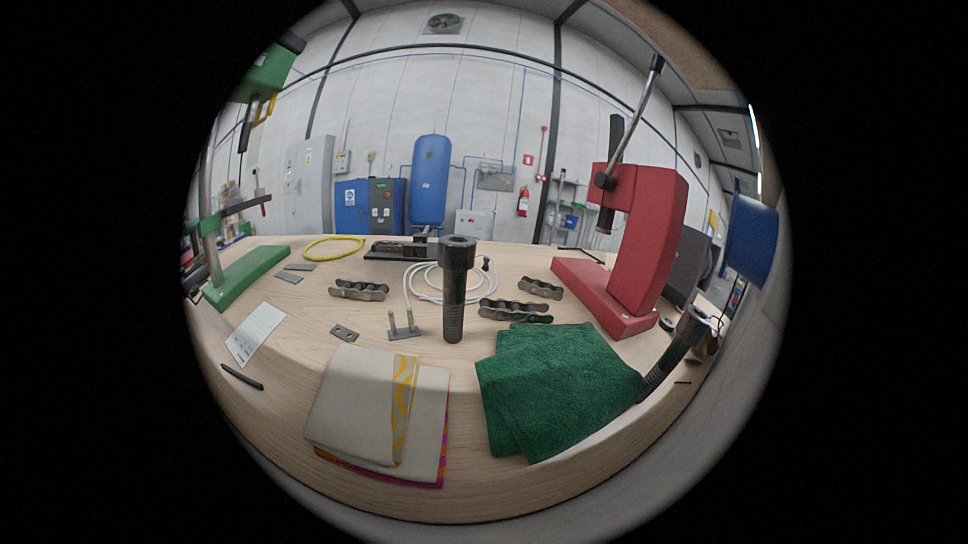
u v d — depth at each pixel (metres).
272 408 0.050
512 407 0.134
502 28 1.601
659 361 0.128
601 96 2.480
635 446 0.082
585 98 2.511
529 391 0.149
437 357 0.212
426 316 0.280
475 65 2.062
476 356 0.223
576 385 0.154
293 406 0.074
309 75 1.087
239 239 0.343
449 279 0.200
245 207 0.150
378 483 0.051
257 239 0.406
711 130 1.736
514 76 2.246
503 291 0.381
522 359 0.185
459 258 0.184
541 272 0.489
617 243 4.003
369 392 0.129
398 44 1.492
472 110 2.481
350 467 0.052
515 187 3.148
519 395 0.146
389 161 2.602
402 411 0.123
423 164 2.211
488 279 0.412
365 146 2.385
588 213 3.233
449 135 2.616
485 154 2.843
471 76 2.170
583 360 0.185
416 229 3.157
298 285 0.261
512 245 0.673
